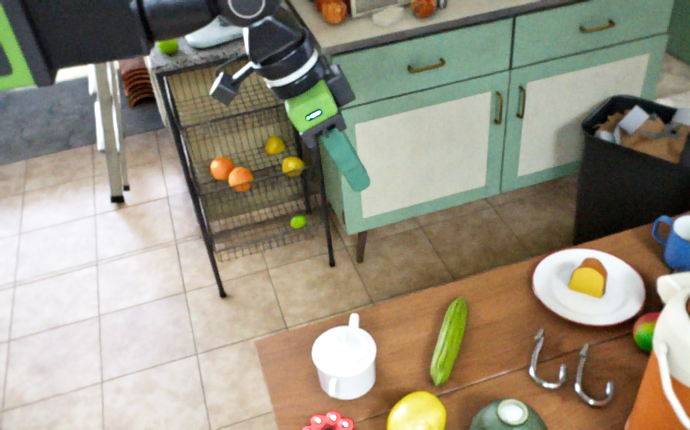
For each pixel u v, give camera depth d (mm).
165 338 2194
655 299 1142
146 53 636
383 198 2194
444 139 2123
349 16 1935
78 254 2556
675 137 1987
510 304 1161
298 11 1993
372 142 2043
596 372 1039
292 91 691
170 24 626
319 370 1022
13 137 3276
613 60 2141
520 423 891
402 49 1881
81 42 618
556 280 1189
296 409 1033
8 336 2258
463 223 2510
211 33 1795
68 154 3113
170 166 2966
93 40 619
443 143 2131
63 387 2074
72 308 2336
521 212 2530
